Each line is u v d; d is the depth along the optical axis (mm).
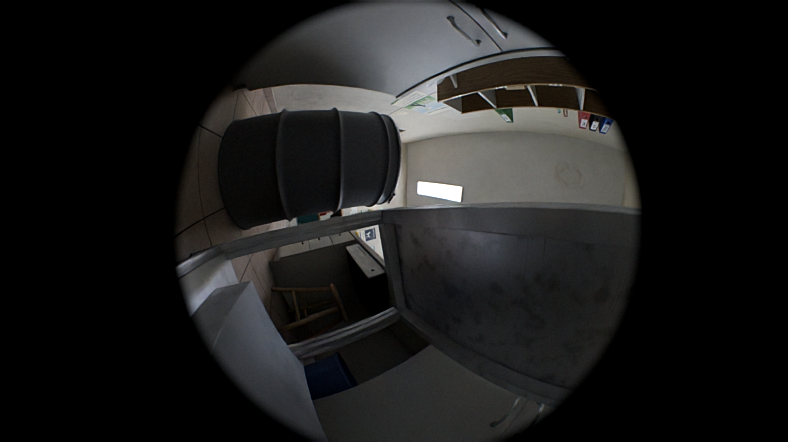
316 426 69
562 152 1185
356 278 1026
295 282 960
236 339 68
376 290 830
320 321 1046
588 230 84
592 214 78
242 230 483
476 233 247
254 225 529
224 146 246
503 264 214
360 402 216
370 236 3847
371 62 343
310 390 313
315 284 1072
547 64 214
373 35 197
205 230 191
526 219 145
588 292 97
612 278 66
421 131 2468
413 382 290
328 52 233
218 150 225
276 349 149
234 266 347
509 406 157
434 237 334
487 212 187
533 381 136
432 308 391
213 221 240
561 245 135
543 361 138
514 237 193
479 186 2430
